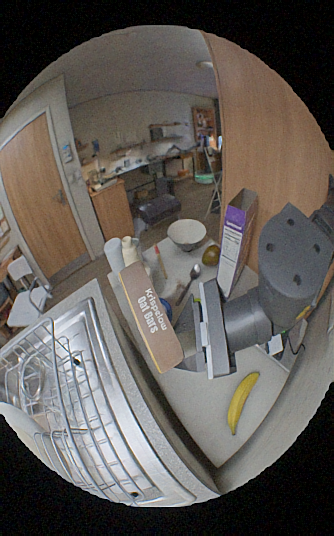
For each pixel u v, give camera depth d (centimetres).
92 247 199.7
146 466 11.1
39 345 28.2
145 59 94.5
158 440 14.7
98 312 33.6
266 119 23.8
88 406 19.2
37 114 67.9
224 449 18.1
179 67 126.1
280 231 7.4
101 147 259.5
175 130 327.9
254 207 36.0
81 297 37.7
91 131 227.1
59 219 153.3
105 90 169.0
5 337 119.9
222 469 13.7
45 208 135.0
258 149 33.3
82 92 134.7
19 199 105.2
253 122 28.8
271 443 9.1
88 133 225.8
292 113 13.1
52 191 132.1
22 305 98.2
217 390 30.4
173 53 81.3
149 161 296.1
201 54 74.9
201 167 436.9
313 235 5.3
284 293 6.0
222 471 12.8
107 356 25.6
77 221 168.7
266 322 11.0
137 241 62.4
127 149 294.8
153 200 227.2
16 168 85.0
